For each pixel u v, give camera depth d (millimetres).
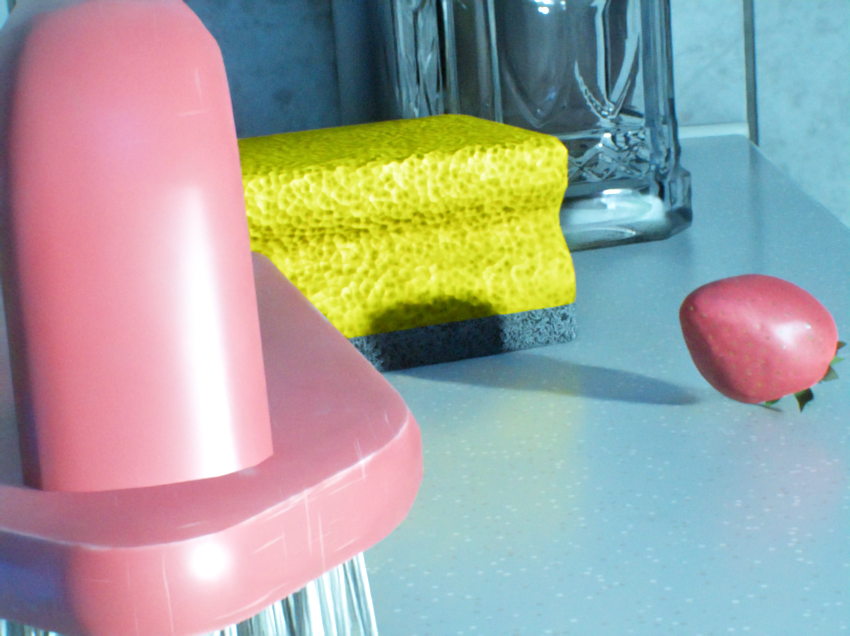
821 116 712
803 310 343
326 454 217
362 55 683
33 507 206
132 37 222
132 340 210
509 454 341
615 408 365
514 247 414
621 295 459
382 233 405
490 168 404
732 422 350
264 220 392
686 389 374
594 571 282
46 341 211
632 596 271
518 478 327
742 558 283
